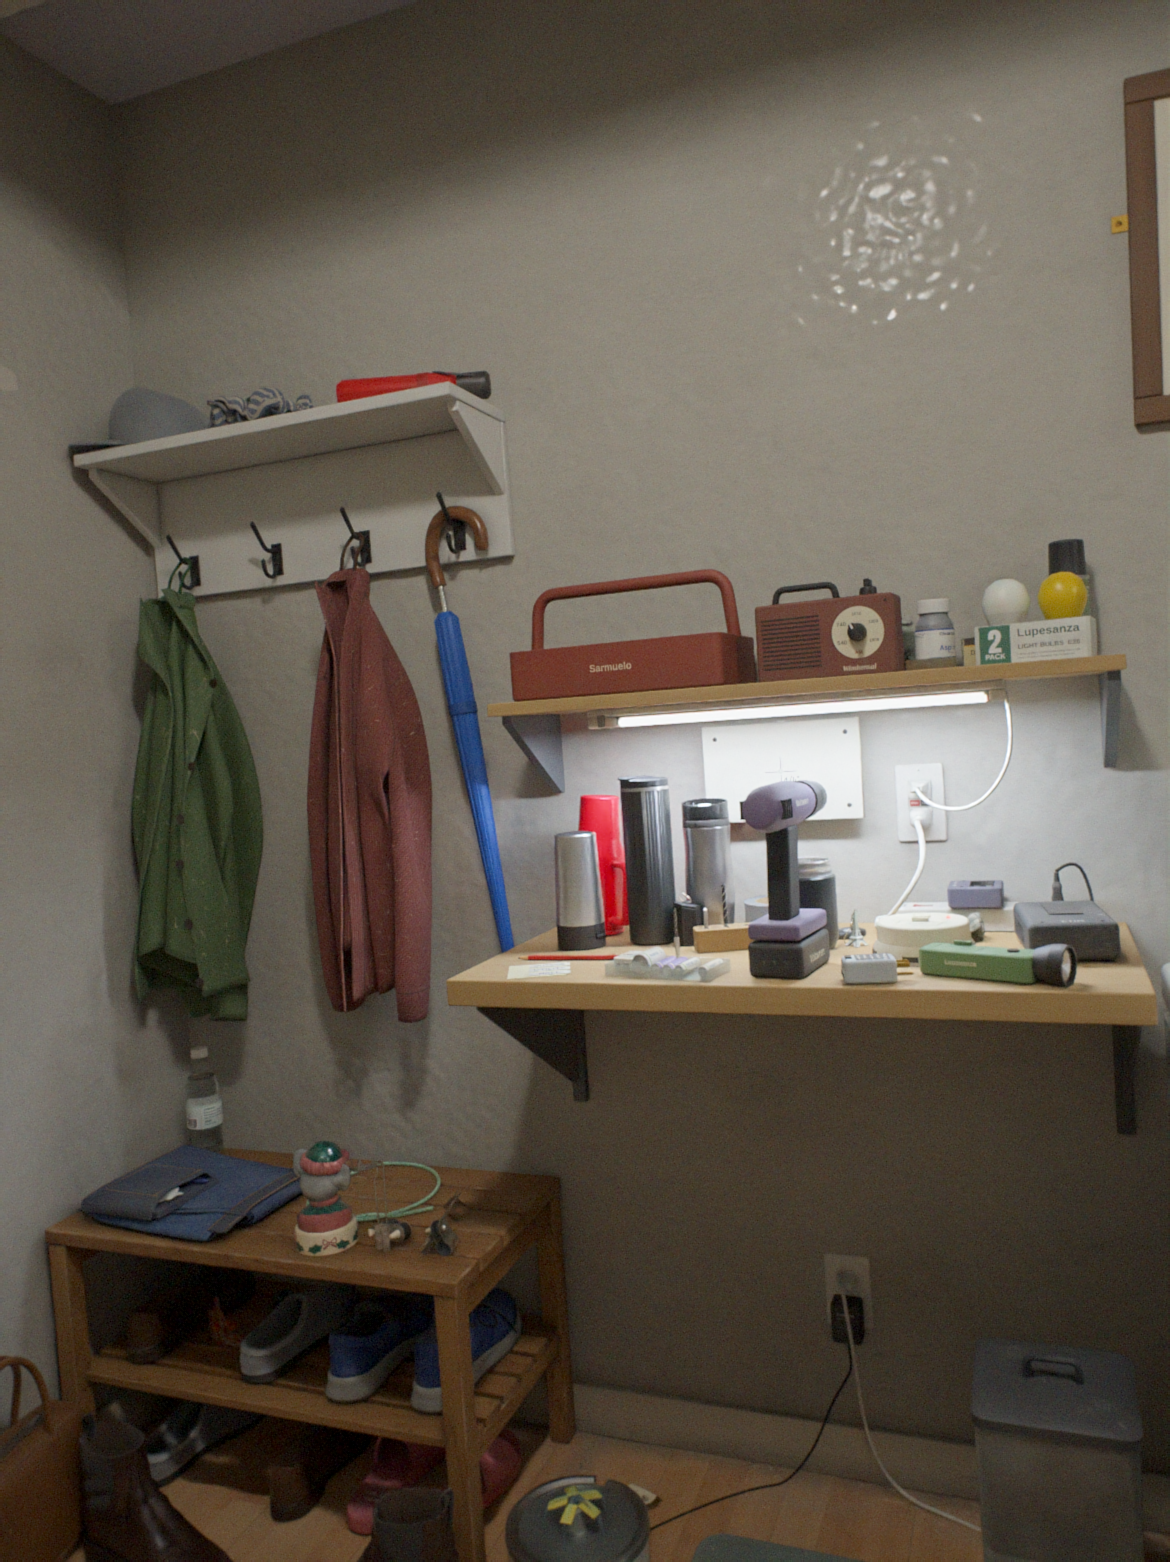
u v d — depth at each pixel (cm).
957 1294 173.4
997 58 160.7
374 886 191.0
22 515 192.8
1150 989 124.5
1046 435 161.5
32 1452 168.7
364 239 198.9
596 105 182.3
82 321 207.4
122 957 208.9
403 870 188.5
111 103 216.2
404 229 196.0
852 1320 175.2
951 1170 172.6
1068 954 129.5
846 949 156.1
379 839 190.9
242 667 213.9
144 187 215.1
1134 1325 164.6
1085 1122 165.3
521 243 188.4
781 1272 183.3
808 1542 167.0
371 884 191.0
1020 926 147.4
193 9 190.6
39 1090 190.3
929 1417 176.1
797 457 174.3
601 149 182.4
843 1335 175.8
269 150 204.7
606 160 182.2
